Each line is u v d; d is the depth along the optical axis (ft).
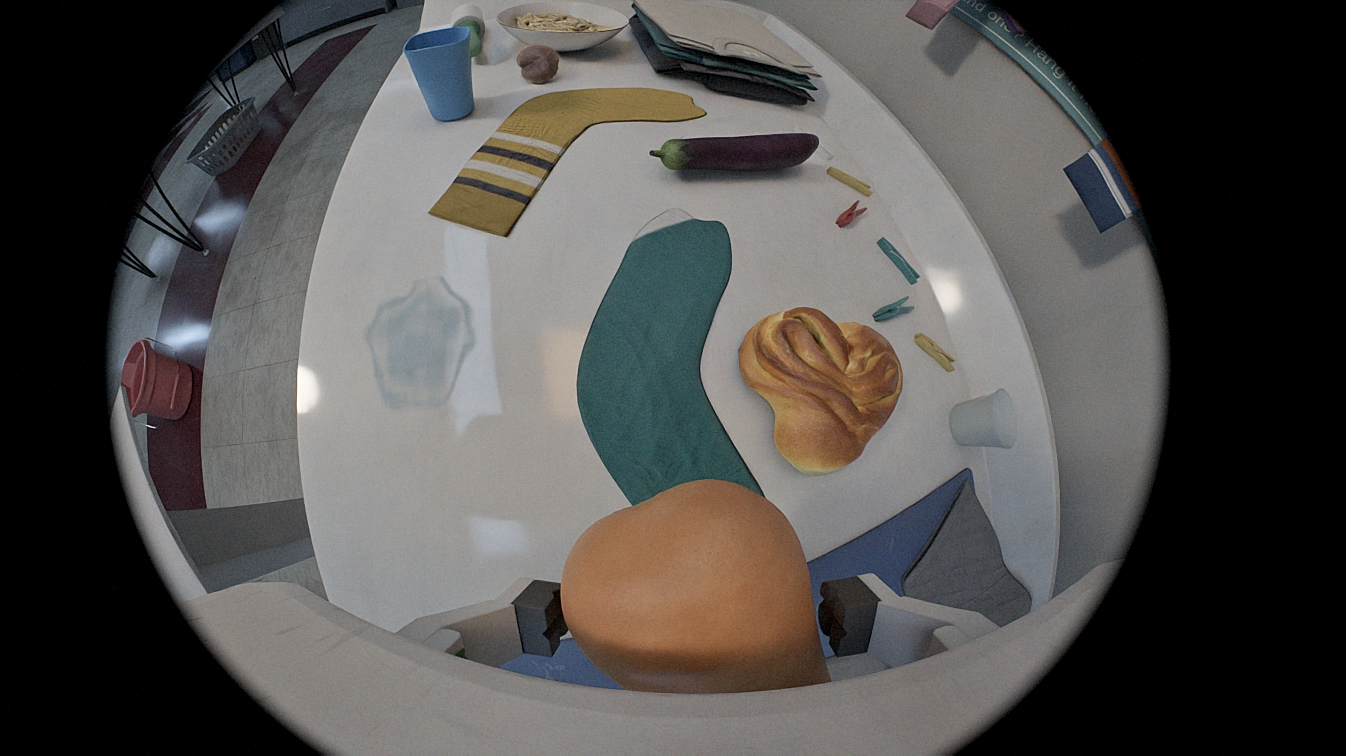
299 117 3.735
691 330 0.803
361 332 0.669
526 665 0.519
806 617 0.185
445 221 0.792
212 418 2.314
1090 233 0.541
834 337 0.717
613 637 0.173
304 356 0.619
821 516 0.759
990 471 0.928
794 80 1.208
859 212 1.111
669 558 0.194
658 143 1.033
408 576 0.543
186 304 2.470
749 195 1.036
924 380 0.972
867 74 1.266
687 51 1.071
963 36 0.617
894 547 0.755
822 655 0.190
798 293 0.946
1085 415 0.672
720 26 1.177
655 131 1.053
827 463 0.666
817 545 0.734
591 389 0.732
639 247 0.862
